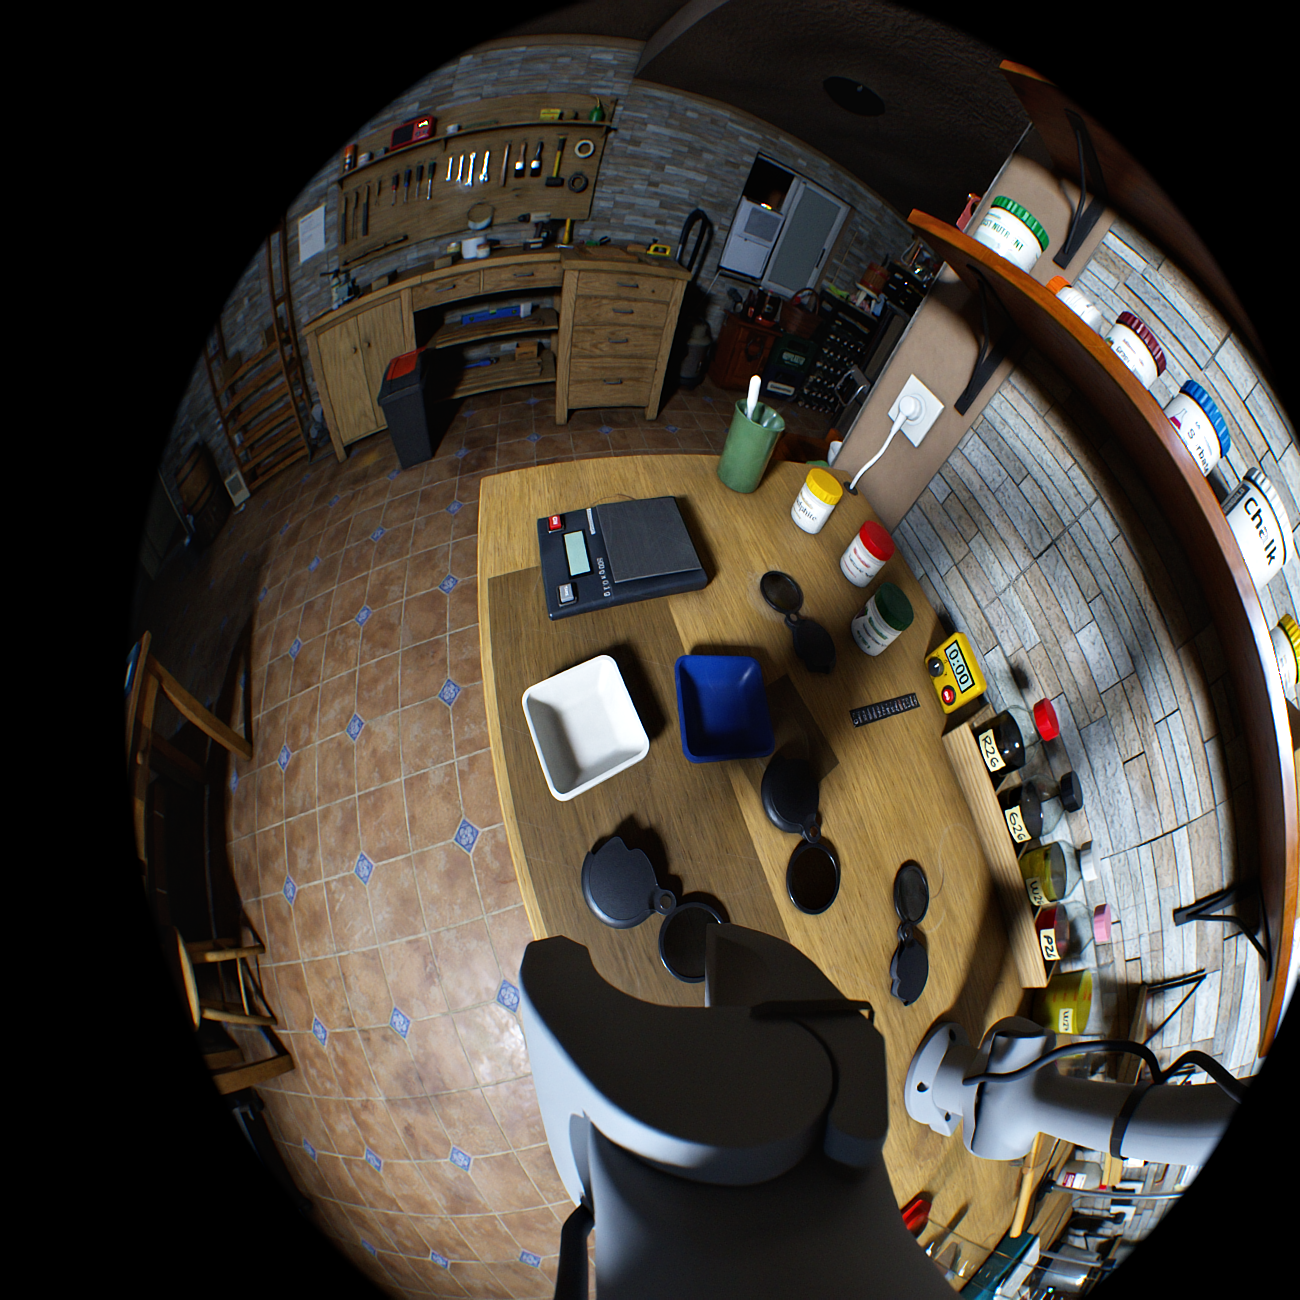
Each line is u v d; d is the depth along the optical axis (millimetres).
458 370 1444
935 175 617
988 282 196
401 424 1019
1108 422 195
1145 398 95
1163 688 225
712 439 2087
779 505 483
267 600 673
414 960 666
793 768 314
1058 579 344
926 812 369
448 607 1109
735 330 2087
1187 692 190
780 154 1009
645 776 281
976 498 428
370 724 843
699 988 232
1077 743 357
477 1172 432
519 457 1504
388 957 625
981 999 299
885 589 383
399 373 861
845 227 1602
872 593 481
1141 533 217
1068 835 377
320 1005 402
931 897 329
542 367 1669
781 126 778
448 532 1212
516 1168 502
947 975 299
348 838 685
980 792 378
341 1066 350
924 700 437
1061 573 338
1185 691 193
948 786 397
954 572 496
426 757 907
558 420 1666
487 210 734
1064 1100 98
